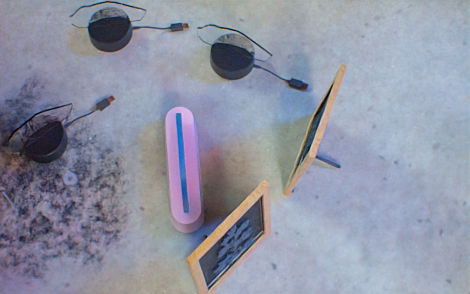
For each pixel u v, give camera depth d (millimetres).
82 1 1702
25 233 1530
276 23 1696
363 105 1640
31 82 1636
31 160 1579
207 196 1566
